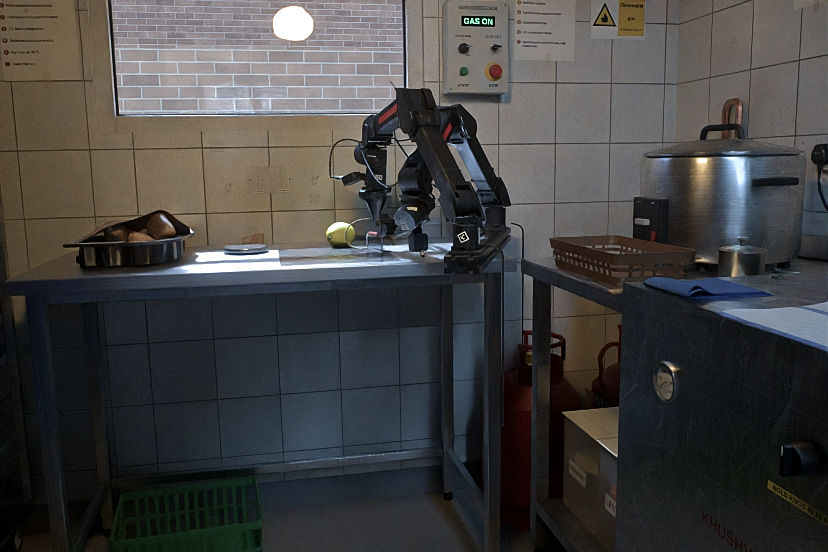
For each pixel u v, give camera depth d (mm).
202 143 2195
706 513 1084
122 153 2153
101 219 2168
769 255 1630
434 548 2154
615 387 2296
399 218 1799
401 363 2430
